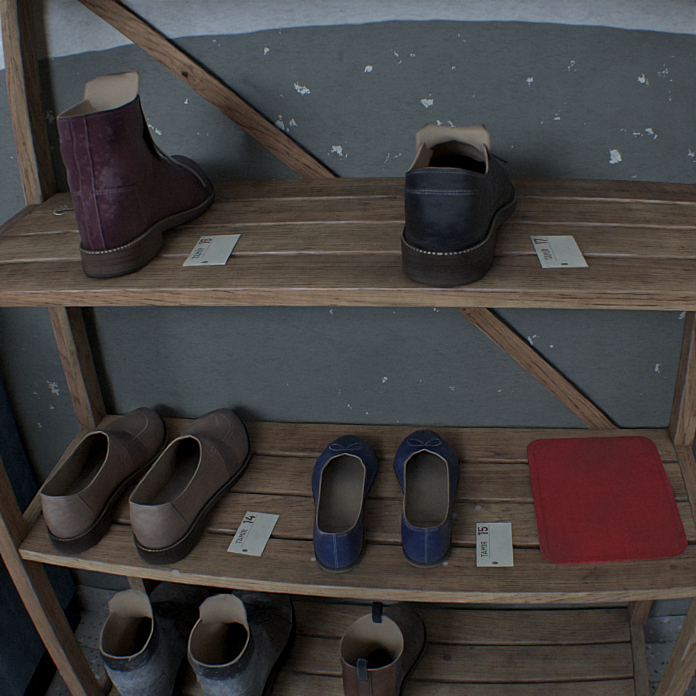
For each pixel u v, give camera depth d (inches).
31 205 39.23
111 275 28.97
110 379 46.95
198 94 37.69
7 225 36.71
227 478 40.09
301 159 37.76
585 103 34.85
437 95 35.95
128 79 29.09
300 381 44.81
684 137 34.62
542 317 40.56
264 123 37.14
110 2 35.04
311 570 34.77
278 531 37.25
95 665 53.14
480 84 35.34
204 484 37.88
